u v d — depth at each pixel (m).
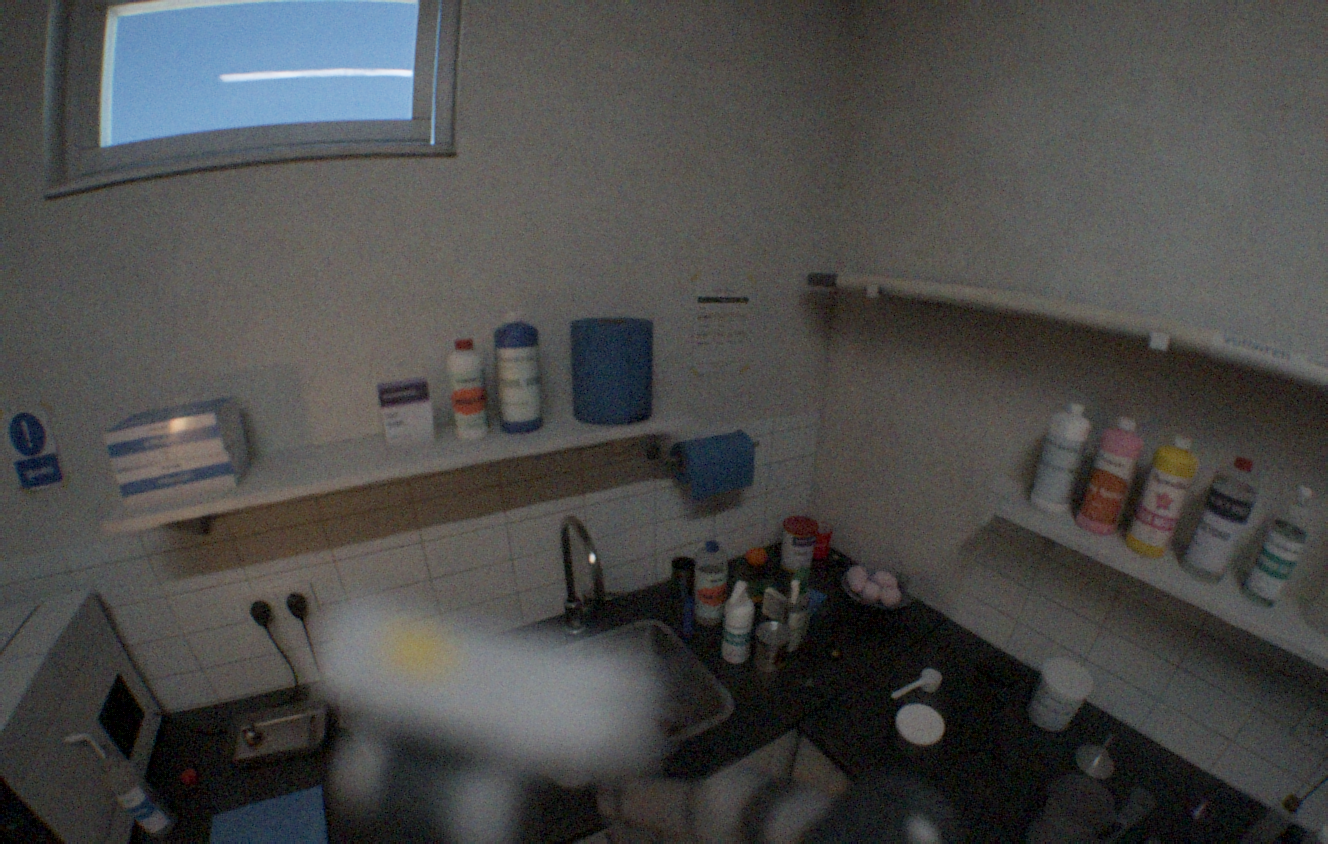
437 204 0.815
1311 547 0.554
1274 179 0.508
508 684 0.130
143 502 0.523
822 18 1.117
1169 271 0.721
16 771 0.249
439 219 0.828
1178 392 0.753
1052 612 1.037
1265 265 0.565
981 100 0.945
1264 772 0.591
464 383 0.832
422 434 0.822
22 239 0.362
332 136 0.697
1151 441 0.813
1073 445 0.841
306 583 0.857
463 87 0.756
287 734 0.764
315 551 0.862
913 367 1.293
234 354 0.680
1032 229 0.940
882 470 1.446
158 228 0.528
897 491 1.411
